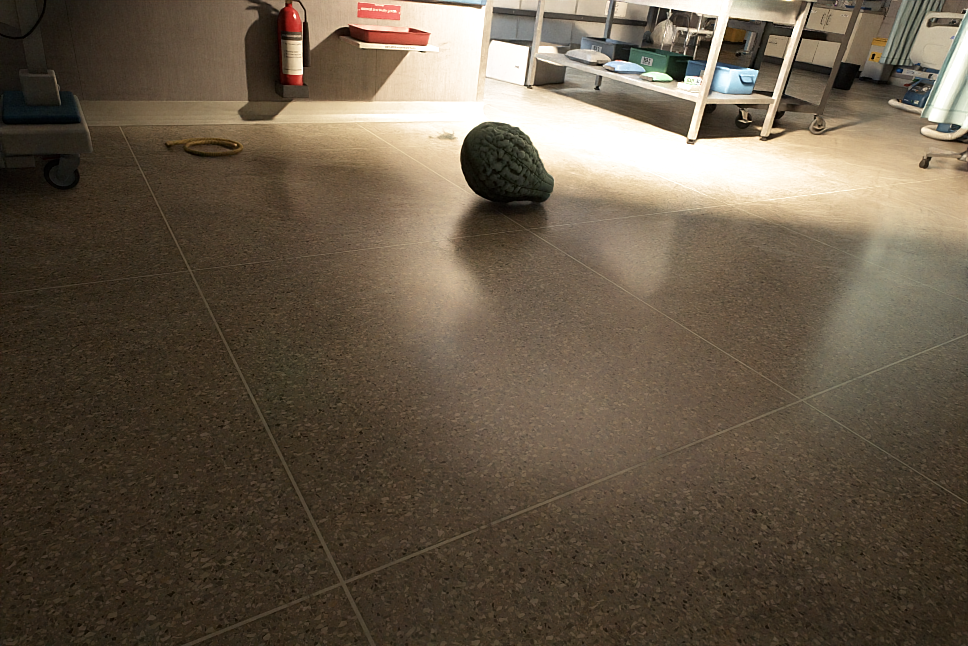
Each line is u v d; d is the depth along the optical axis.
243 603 0.868
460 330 1.588
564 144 3.526
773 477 1.226
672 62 4.436
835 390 1.536
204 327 1.469
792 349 1.697
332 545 0.970
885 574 1.042
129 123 2.893
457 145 3.237
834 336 1.794
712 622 0.925
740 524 1.105
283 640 0.829
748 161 3.669
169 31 2.834
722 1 3.556
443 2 3.427
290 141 2.951
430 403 1.311
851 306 1.993
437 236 2.121
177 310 1.522
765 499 1.169
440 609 0.894
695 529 1.083
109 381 1.257
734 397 1.459
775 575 1.015
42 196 2.045
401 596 0.905
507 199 2.428
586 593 0.945
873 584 1.021
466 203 2.453
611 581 0.969
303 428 1.199
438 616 0.884
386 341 1.504
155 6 2.765
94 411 1.175
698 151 3.756
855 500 1.194
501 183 2.339
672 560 1.018
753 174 3.401
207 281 1.666
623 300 1.847
